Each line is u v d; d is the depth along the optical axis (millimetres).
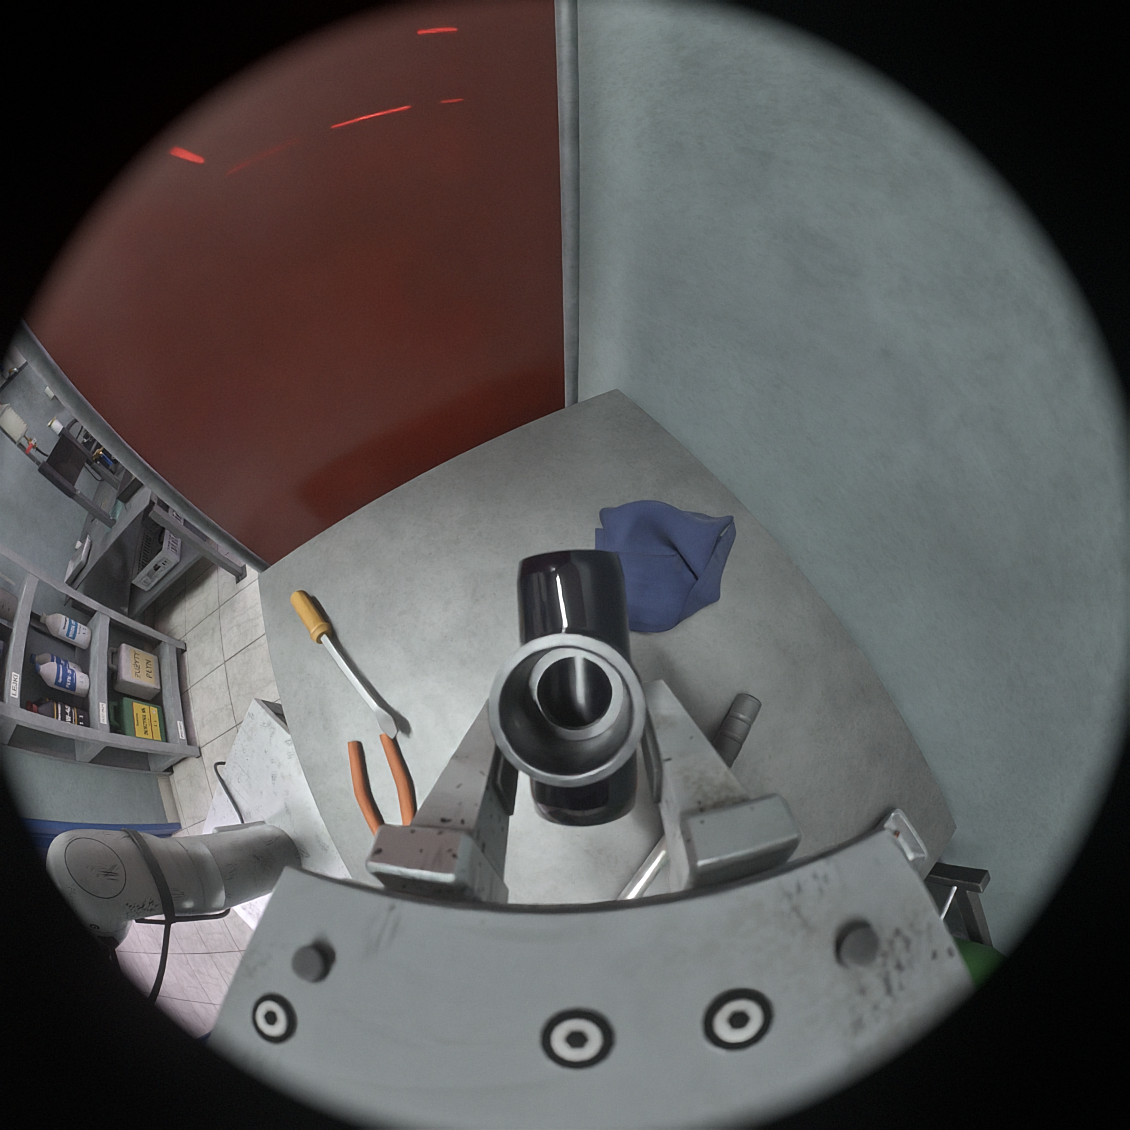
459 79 106
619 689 93
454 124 148
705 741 72
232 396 246
